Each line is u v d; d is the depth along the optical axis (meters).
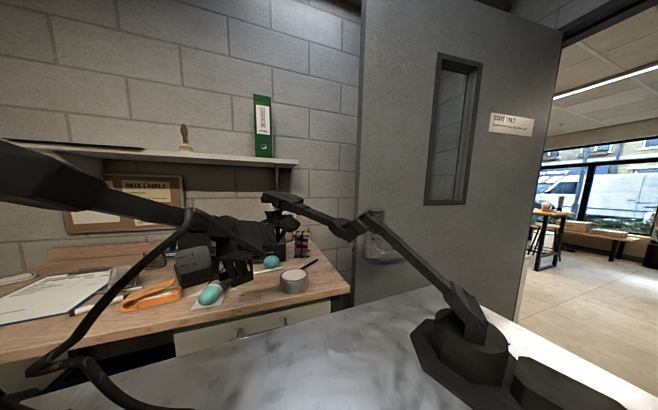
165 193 0.860
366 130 0.626
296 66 0.998
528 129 0.811
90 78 0.738
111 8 0.732
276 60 0.960
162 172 0.860
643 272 2.549
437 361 0.372
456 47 0.666
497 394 0.313
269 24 0.927
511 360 0.377
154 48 0.792
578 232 3.249
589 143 3.334
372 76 0.605
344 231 0.423
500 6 0.932
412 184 0.703
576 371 0.364
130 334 0.413
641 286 2.165
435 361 0.372
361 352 0.398
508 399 0.306
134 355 0.783
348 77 1.107
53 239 0.766
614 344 1.329
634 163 3.019
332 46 1.049
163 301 0.496
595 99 2.249
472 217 0.804
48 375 0.820
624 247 3.037
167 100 0.831
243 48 0.903
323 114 1.086
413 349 0.408
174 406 0.295
